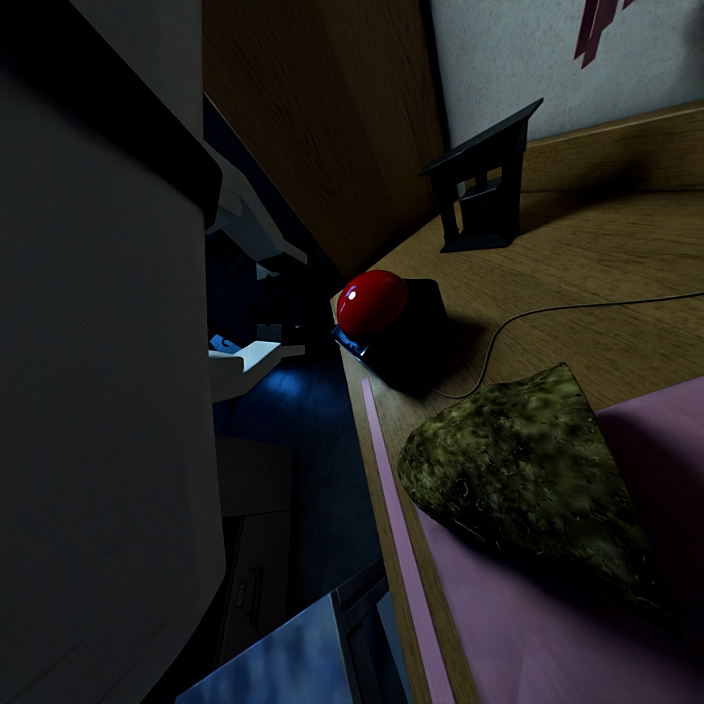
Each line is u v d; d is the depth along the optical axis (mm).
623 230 152
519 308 174
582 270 156
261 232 58
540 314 160
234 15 210
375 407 217
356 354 191
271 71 244
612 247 151
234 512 830
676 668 63
